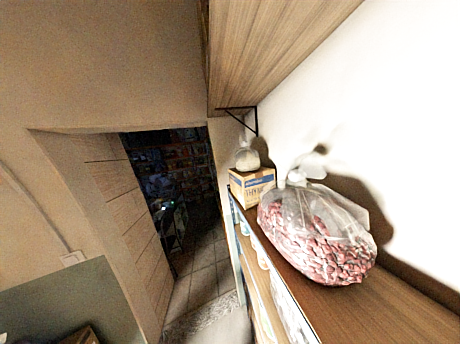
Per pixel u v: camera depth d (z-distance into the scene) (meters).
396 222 0.229
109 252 0.789
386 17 0.205
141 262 1.048
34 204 0.621
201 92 0.711
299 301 0.217
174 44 0.632
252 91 0.447
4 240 0.636
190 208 3.591
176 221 2.038
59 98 0.568
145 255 1.110
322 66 0.291
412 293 0.222
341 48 0.255
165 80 0.651
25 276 0.691
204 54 0.401
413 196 0.206
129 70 0.605
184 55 0.652
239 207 0.559
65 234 0.690
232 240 1.042
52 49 0.539
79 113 0.593
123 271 0.867
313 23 0.234
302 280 0.245
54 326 0.788
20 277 0.687
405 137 0.201
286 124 0.431
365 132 0.239
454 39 0.166
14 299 0.704
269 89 0.455
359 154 0.253
